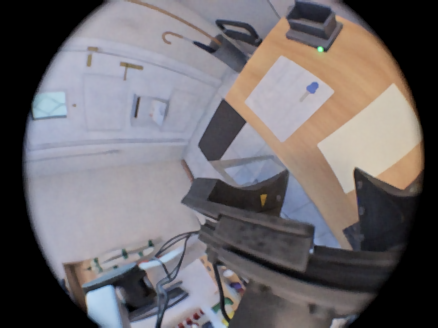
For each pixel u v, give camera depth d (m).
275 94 0.252
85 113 0.714
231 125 1.334
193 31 0.724
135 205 1.287
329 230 0.751
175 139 1.732
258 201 0.081
